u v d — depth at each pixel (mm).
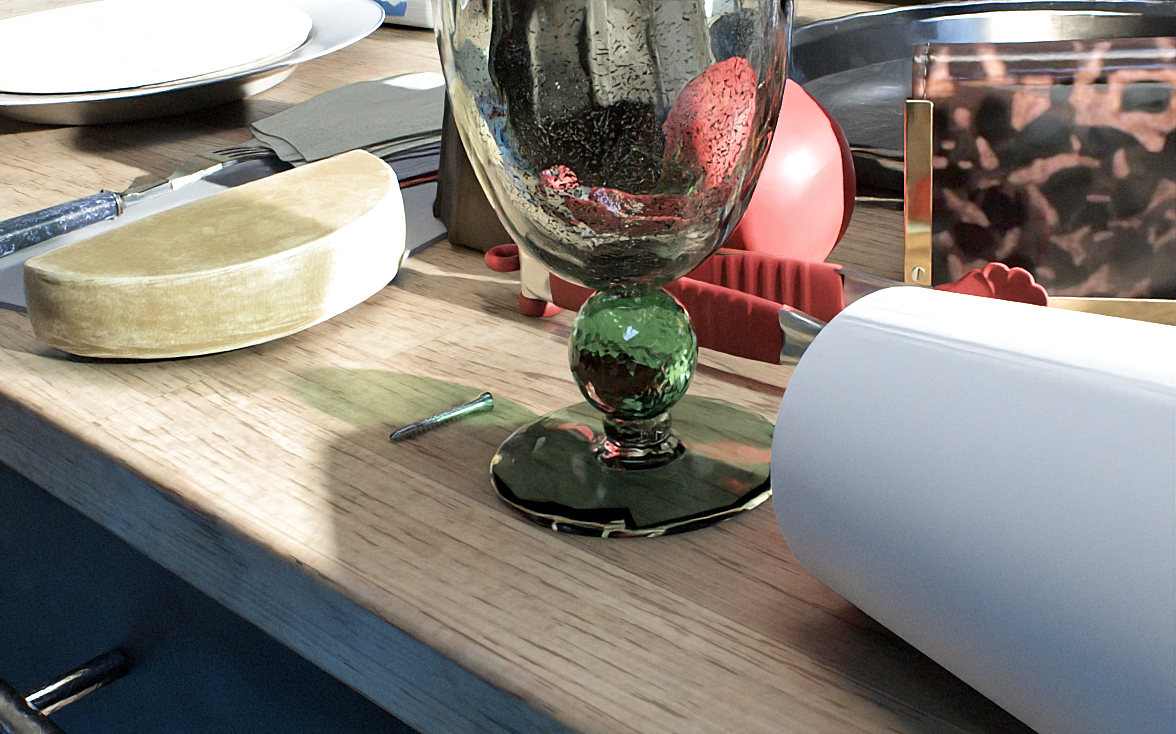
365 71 884
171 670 504
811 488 325
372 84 772
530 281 524
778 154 488
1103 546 253
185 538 439
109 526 476
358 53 928
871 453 308
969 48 478
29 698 509
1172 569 241
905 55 812
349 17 902
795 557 347
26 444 506
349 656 390
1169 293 480
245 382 498
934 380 302
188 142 771
